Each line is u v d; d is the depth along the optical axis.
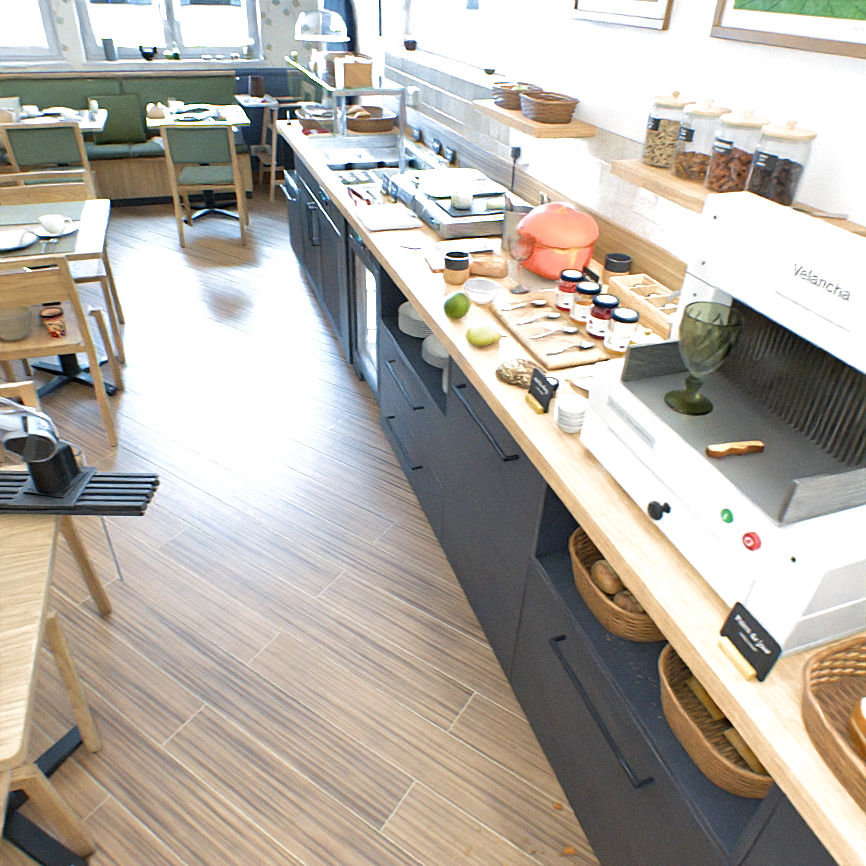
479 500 1.817
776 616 0.929
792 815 0.869
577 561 1.378
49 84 5.279
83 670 1.936
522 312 1.871
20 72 5.240
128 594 2.175
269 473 2.716
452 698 1.902
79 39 5.251
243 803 1.643
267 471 2.726
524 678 1.710
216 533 2.421
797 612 0.892
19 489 1.398
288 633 2.070
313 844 1.571
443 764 1.742
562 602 1.427
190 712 1.839
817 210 1.447
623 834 1.329
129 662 1.964
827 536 0.891
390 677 1.952
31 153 4.373
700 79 1.724
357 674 1.957
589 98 2.198
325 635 2.067
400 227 2.483
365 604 2.173
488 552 1.815
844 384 1.000
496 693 1.919
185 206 5.091
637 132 1.997
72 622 2.075
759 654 0.918
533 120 2.212
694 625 1.008
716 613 1.029
